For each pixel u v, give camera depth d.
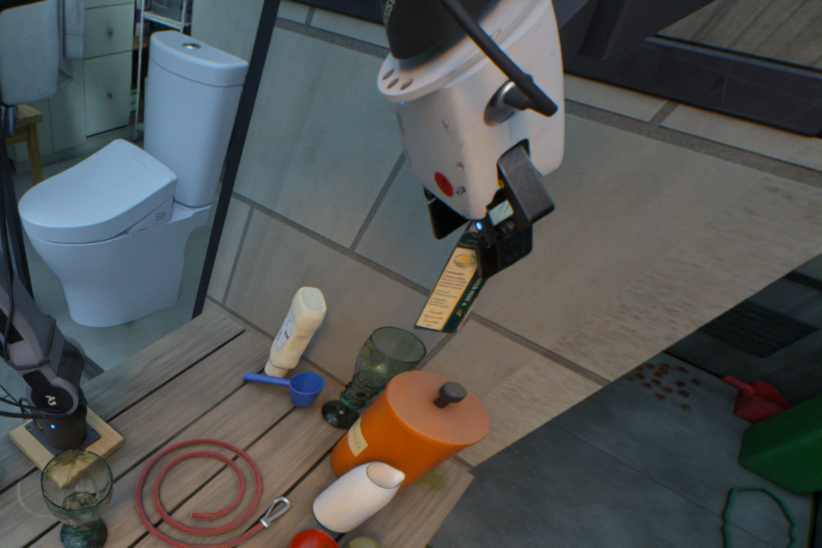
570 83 0.374
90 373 1.544
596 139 0.382
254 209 0.669
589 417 1.564
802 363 1.567
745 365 1.669
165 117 1.275
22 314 0.375
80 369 0.467
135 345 1.647
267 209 0.653
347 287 0.630
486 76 0.201
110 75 2.343
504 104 0.207
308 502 0.559
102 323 1.672
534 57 0.194
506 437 0.586
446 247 0.511
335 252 0.614
